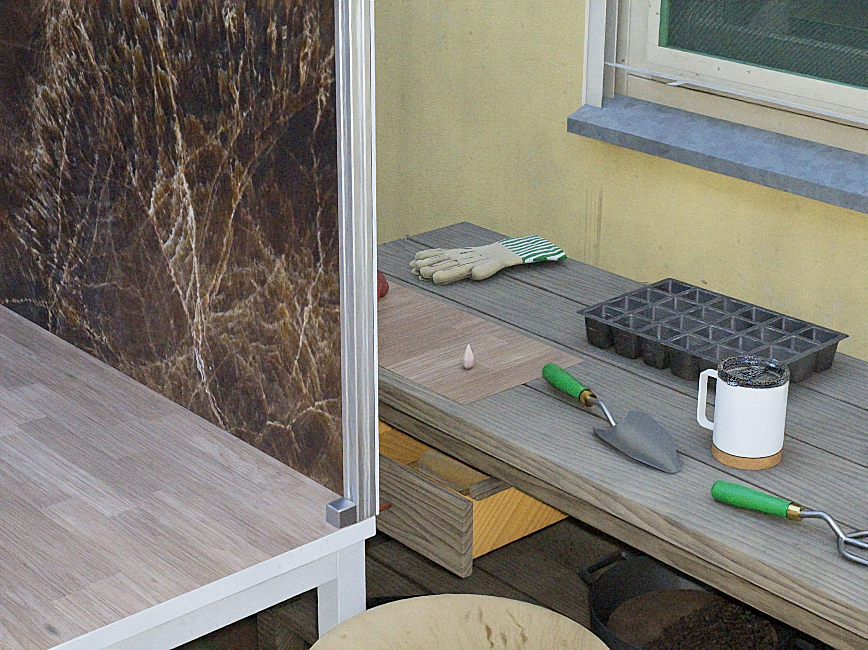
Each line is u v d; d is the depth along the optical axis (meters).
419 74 3.019
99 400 2.444
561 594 2.830
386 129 3.132
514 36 2.805
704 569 2.002
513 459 2.121
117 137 2.374
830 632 1.873
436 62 2.975
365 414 2.054
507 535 2.357
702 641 2.408
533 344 2.422
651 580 2.550
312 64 1.977
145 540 2.049
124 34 2.289
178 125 2.240
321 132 1.997
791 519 1.901
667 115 2.624
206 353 2.333
